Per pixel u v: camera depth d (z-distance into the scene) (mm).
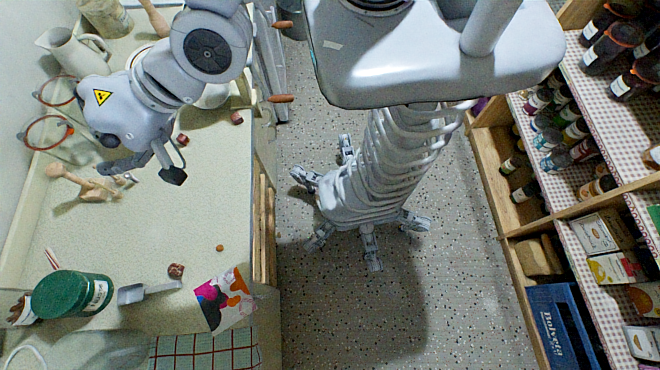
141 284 720
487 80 450
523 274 1488
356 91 437
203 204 813
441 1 508
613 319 1065
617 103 1040
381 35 458
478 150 1753
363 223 1401
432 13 476
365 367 1412
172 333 693
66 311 618
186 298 722
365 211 1299
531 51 448
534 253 1404
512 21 468
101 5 957
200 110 929
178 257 759
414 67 436
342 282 1557
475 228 1668
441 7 512
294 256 1607
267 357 1071
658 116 1020
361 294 1535
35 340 688
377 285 1552
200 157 867
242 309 713
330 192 1445
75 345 684
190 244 772
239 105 923
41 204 808
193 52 279
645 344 973
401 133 751
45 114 863
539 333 1379
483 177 1752
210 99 932
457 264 1593
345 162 1541
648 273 1112
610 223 1054
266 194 1371
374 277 1567
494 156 1738
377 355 1431
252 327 701
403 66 436
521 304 1500
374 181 1079
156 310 712
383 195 1142
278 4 2029
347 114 1952
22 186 780
